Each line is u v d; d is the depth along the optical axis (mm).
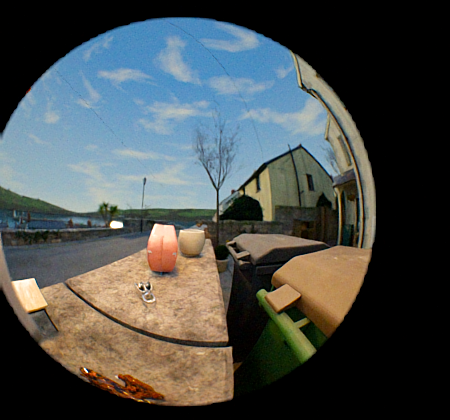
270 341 110
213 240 4306
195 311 187
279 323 87
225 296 1406
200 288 282
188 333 127
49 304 76
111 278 283
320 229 2868
